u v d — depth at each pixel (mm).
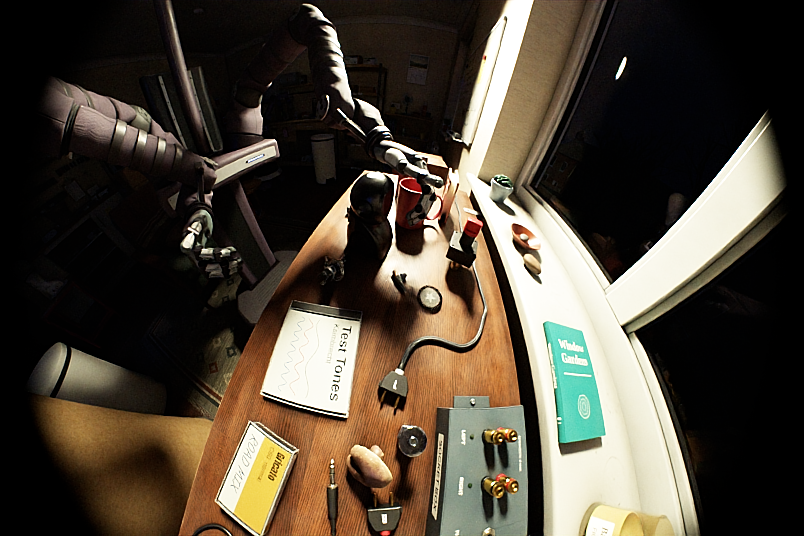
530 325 214
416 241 388
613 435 92
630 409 98
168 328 676
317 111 235
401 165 236
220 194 505
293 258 1051
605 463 72
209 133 356
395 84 1919
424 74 1756
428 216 432
